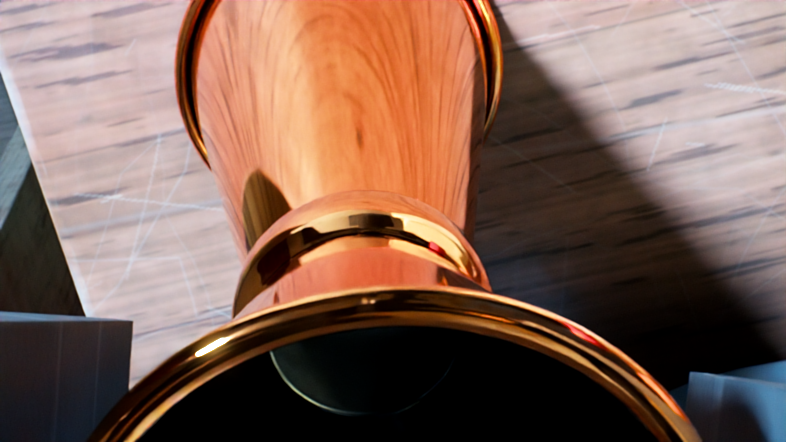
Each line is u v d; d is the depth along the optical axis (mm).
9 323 89
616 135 200
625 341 213
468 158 151
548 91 197
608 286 209
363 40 156
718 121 200
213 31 178
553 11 192
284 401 127
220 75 167
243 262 138
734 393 105
